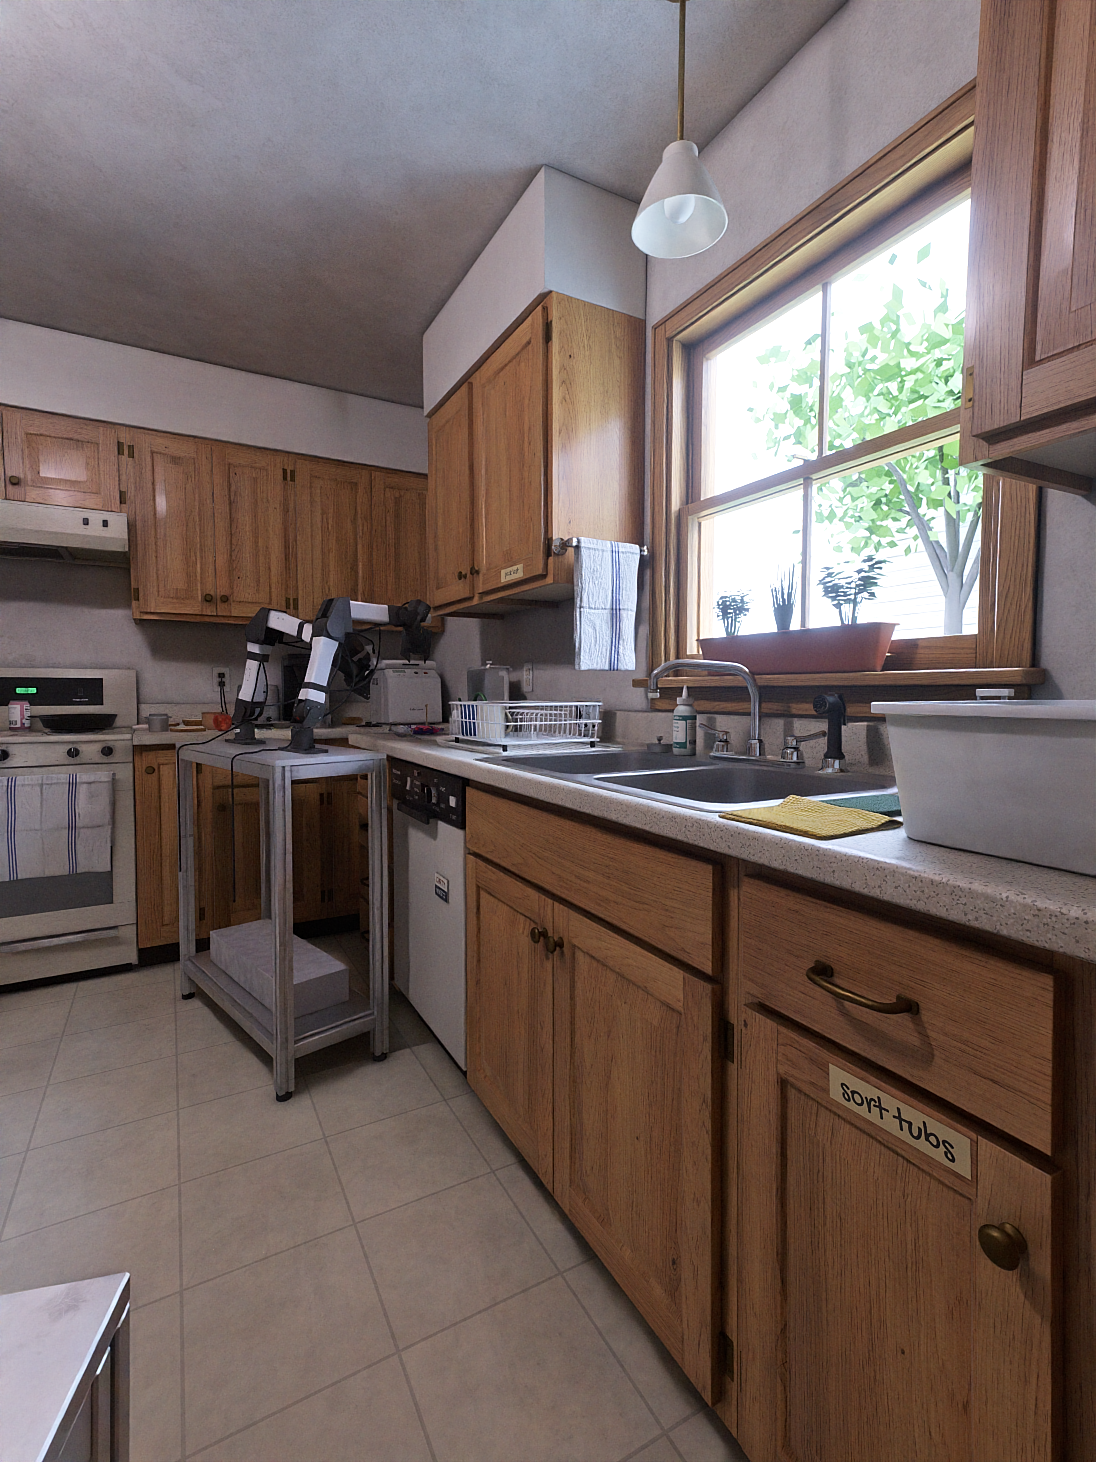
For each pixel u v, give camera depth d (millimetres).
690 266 1827
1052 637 1106
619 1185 1119
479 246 2150
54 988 2543
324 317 2557
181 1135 1702
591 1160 1192
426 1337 1176
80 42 1512
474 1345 1162
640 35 1479
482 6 1419
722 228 1374
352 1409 1065
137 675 3120
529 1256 1337
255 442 3011
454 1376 1112
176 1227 1418
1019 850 662
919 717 729
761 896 833
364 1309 1229
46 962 2517
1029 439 849
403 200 1956
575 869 1214
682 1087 974
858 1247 732
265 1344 1169
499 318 2077
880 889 664
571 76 1572
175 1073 1973
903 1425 695
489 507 2188
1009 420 849
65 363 2687
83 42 1511
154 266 2269
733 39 1490
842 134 1425
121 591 3079
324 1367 1129
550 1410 1062
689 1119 961
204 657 3244
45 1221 1442
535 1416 1053
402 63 1543
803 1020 783
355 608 2128
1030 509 1114
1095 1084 559
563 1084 1269
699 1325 955
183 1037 2174
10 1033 2218
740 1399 919
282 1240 1380
